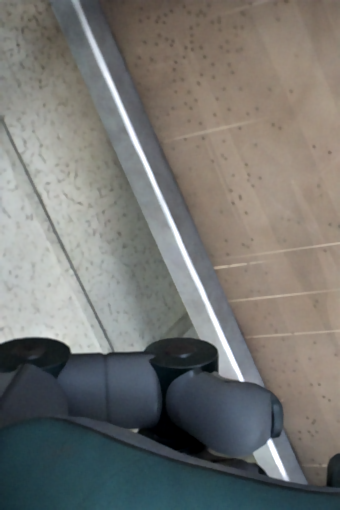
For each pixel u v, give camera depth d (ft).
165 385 0.597
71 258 1.456
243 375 1.224
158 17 1.026
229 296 1.201
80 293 1.467
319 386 1.214
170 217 1.133
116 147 1.107
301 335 1.182
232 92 1.037
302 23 0.955
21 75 1.394
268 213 1.104
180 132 1.099
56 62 1.455
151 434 0.623
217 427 0.562
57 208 1.439
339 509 0.363
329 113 0.998
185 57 1.039
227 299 1.206
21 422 0.423
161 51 1.050
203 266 1.175
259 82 1.015
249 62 1.007
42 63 1.430
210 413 0.566
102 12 1.057
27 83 1.403
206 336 1.207
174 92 1.072
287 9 0.954
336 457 0.406
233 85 1.032
